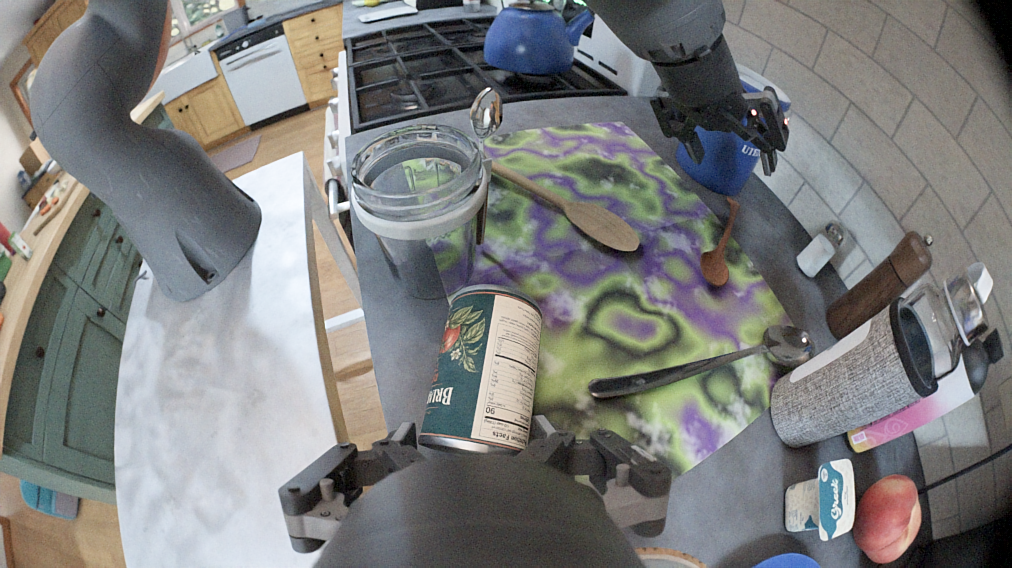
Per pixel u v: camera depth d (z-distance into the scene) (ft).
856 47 0.443
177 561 0.684
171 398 1.059
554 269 0.982
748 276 0.956
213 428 1.008
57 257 1.559
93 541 2.018
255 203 1.640
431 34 2.552
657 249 1.022
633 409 0.747
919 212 0.435
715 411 0.720
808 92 0.808
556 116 1.506
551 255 1.005
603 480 0.421
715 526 0.559
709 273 0.945
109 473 1.666
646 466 0.322
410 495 0.174
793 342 0.783
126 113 0.707
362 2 4.075
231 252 1.396
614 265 0.987
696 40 0.513
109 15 0.400
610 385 0.770
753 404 0.715
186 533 0.760
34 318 1.189
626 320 0.883
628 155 1.322
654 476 0.294
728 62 0.569
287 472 0.944
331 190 2.152
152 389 1.074
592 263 0.992
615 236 1.031
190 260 1.250
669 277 0.959
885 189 0.589
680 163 1.285
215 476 0.906
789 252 1.024
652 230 1.062
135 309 1.321
